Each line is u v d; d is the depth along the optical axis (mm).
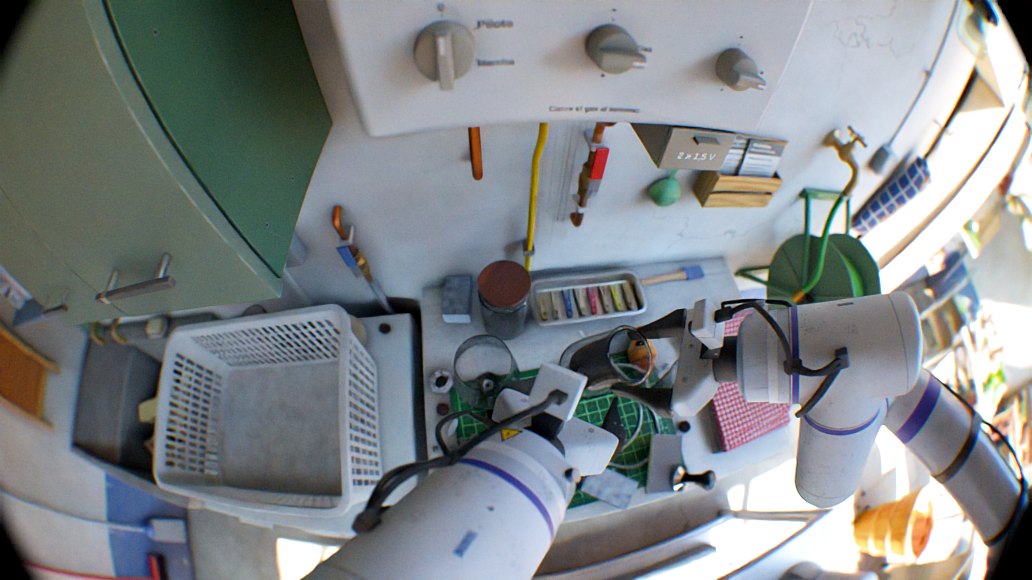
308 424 653
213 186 186
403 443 650
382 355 747
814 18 278
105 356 688
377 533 143
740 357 283
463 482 186
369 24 155
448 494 175
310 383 702
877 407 189
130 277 206
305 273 709
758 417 616
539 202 628
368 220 604
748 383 272
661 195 596
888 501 990
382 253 694
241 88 204
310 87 336
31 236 94
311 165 356
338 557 124
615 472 573
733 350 303
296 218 321
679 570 911
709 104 227
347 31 155
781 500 1188
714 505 1230
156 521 785
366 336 751
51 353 458
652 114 237
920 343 141
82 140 83
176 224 176
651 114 237
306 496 553
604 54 167
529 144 510
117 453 536
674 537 1092
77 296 197
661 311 796
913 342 146
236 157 212
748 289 1123
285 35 256
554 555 1166
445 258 740
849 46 297
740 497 1233
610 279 823
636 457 623
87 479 477
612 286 829
